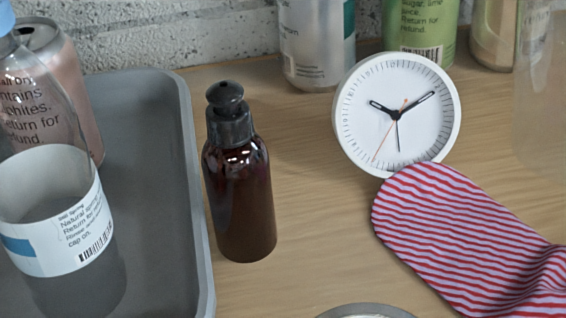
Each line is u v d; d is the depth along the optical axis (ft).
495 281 1.395
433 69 1.562
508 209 1.566
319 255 1.502
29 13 1.933
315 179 1.691
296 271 1.472
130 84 1.905
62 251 1.212
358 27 2.161
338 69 1.897
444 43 1.886
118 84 1.899
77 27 1.987
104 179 1.732
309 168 1.724
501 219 1.525
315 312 1.387
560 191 1.597
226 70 2.088
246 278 1.467
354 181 1.675
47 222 1.164
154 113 1.925
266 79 2.041
